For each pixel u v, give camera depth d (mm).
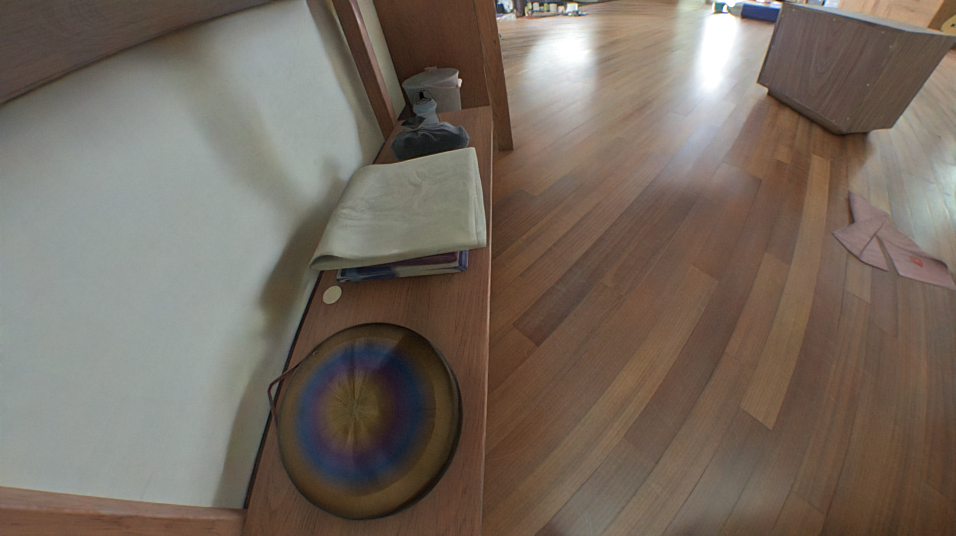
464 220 501
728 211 689
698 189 761
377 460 321
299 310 609
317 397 383
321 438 346
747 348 468
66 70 159
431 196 562
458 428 345
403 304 497
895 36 488
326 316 511
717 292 557
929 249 447
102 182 233
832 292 475
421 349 412
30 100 152
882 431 294
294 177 607
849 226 556
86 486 179
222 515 278
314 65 650
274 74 518
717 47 1716
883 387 331
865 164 695
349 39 742
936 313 359
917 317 372
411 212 544
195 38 329
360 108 901
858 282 467
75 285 205
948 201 510
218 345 397
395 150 742
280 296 555
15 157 148
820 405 360
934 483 218
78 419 189
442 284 509
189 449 311
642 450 416
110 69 222
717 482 350
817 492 286
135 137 267
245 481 390
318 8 635
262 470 347
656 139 954
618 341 547
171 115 314
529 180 906
